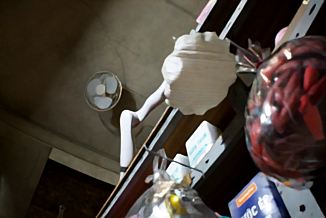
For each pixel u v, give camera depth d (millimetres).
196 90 445
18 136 3034
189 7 2544
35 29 2568
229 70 442
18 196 3591
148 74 2884
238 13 662
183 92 450
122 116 1525
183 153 922
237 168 546
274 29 716
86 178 3012
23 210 3766
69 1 2454
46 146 3114
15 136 3033
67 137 3242
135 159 928
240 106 475
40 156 3191
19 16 2478
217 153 485
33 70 2795
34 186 3467
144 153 908
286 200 276
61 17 2530
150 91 2982
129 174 962
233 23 672
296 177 191
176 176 713
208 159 508
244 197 398
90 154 3309
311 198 240
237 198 413
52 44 2665
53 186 2632
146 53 2769
